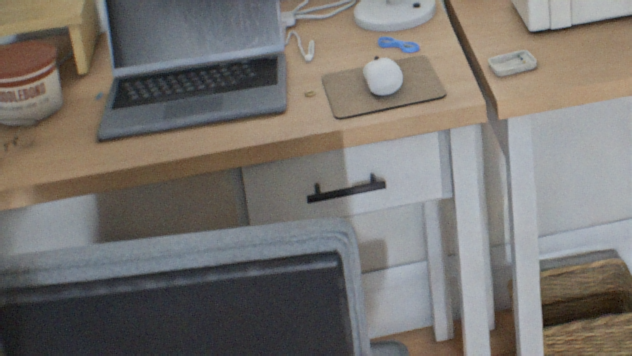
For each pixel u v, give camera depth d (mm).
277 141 1870
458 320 2798
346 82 2038
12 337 1274
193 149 1863
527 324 2133
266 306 1293
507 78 2019
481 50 2132
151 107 1972
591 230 2820
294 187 1928
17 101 1966
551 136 2714
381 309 2739
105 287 1263
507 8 2306
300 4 2382
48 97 1997
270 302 1291
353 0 2389
